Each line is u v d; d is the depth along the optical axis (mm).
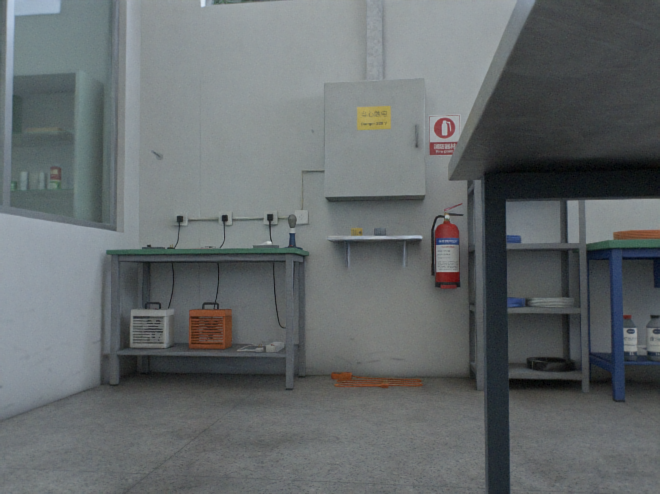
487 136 792
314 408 2685
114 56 3582
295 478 1753
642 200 3384
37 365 2714
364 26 3638
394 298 3545
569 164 992
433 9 3587
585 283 3044
